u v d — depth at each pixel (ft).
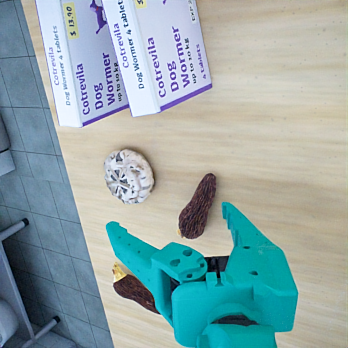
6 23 5.549
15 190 7.028
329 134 0.884
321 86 0.855
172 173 1.161
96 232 1.452
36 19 1.208
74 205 6.314
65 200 6.386
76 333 7.833
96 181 1.346
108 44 0.998
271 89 0.914
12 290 7.134
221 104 0.994
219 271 0.795
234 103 0.975
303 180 0.958
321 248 1.002
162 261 0.788
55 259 7.206
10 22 5.501
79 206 1.446
